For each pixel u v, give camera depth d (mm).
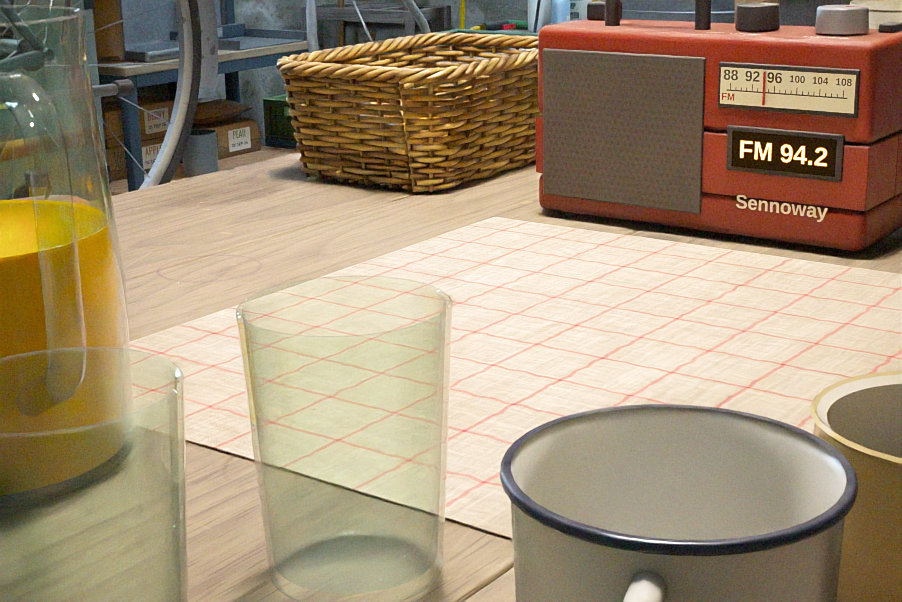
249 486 531
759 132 840
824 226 831
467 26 5046
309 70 1033
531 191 1030
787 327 700
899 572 398
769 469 363
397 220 950
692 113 863
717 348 671
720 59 845
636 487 378
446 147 1073
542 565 320
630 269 811
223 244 897
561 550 313
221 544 484
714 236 888
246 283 806
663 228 911
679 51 860
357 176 1054
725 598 302
